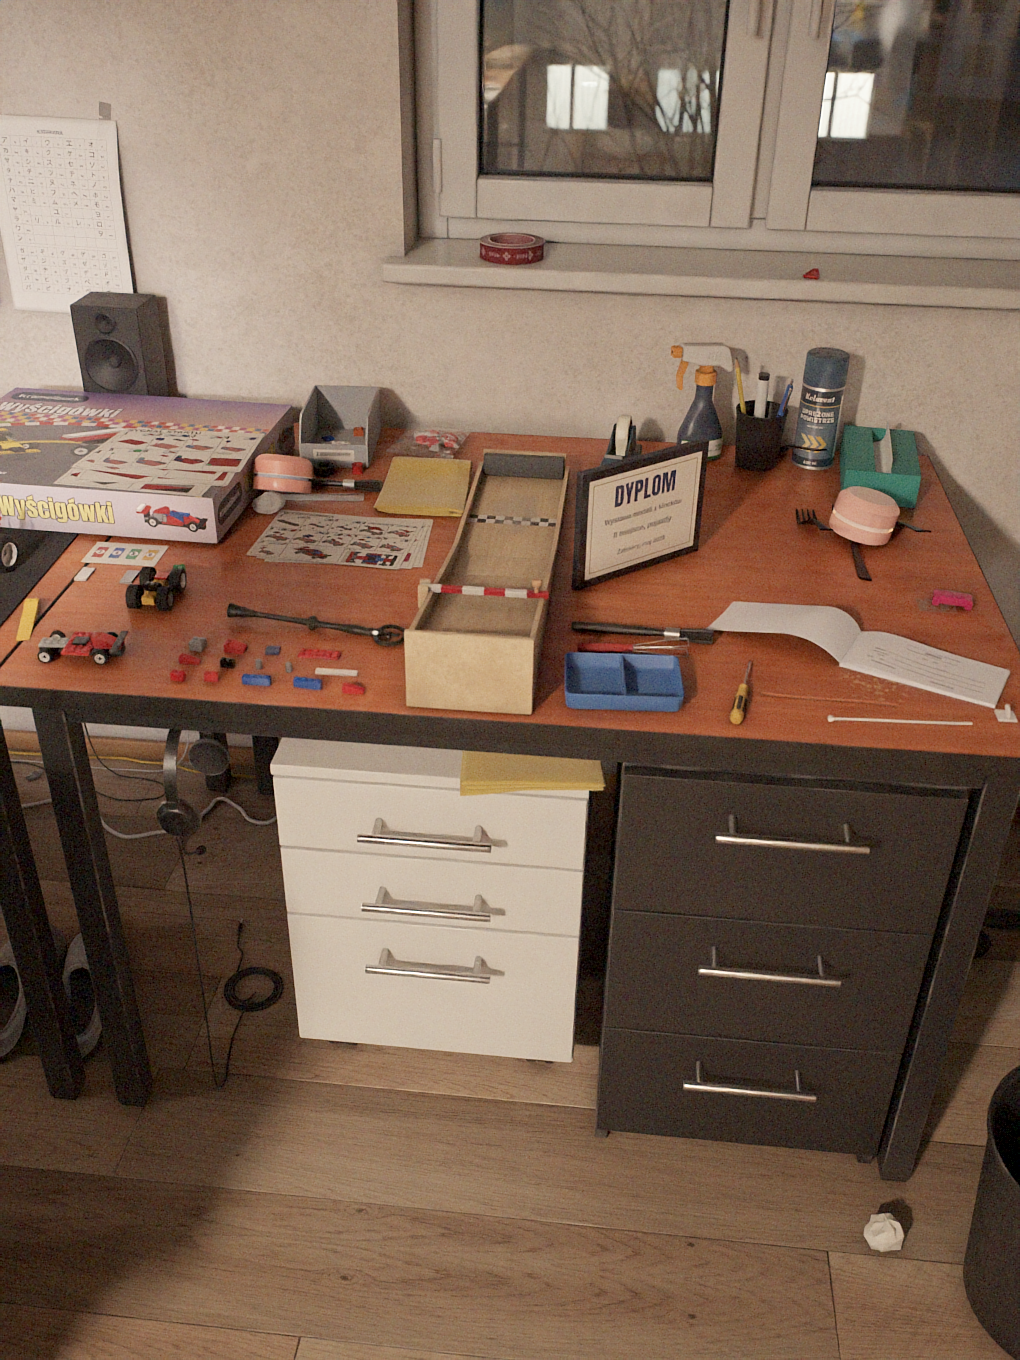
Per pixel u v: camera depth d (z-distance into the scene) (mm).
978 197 1948
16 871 1603
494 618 1455
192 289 2049
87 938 1653
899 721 1373
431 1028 1801
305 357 2089
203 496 1680
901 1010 1578
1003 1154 1610
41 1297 1582
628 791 1445
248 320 2067
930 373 1994
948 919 1486
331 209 1959
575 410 2088
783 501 1867
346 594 1605
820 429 1935
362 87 1863
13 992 1999
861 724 1370
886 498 1737
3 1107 1826
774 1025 1615
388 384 2099
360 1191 1717
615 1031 1651
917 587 1642
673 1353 1533
